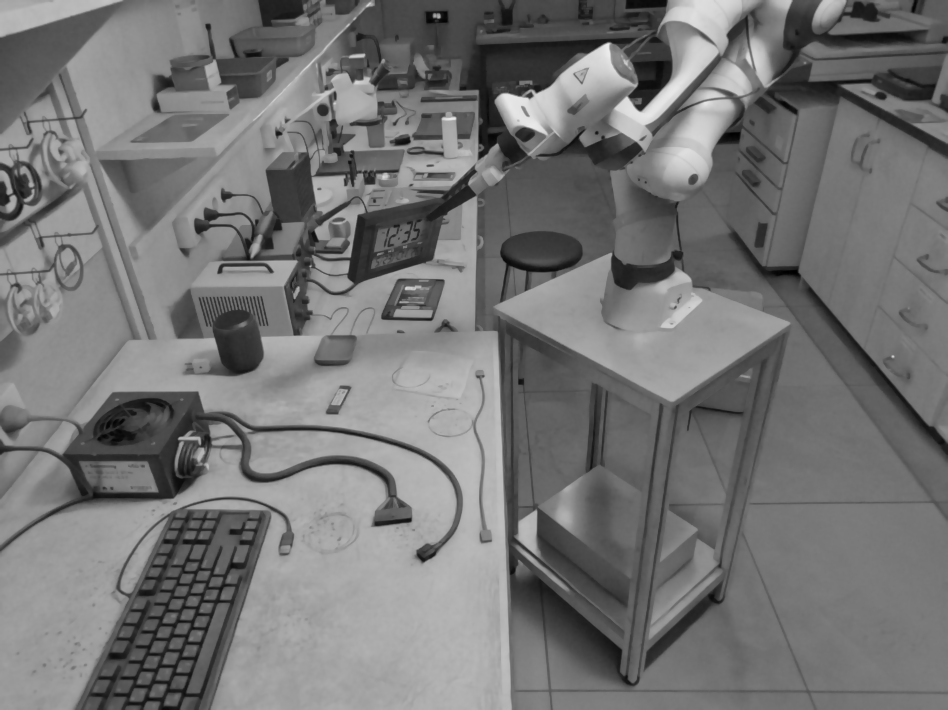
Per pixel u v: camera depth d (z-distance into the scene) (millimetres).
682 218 4042
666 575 1752
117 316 1409
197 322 1692
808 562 1984
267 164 2326
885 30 2815
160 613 852
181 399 1108
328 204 2311
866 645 1767
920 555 1991
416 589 892
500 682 783
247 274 1557
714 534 2082
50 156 1179
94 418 1079
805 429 2457
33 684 808
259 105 1566
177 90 1515
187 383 1300
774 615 1847
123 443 1042
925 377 2328
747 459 1608
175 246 1633
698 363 1331
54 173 1188
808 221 3202
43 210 1175
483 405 1199
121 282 1400
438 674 794
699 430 2478
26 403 1132
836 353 2838
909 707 1636
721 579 1808
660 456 1310
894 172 2477
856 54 2825
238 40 1999
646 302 1408
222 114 1498
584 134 1126
